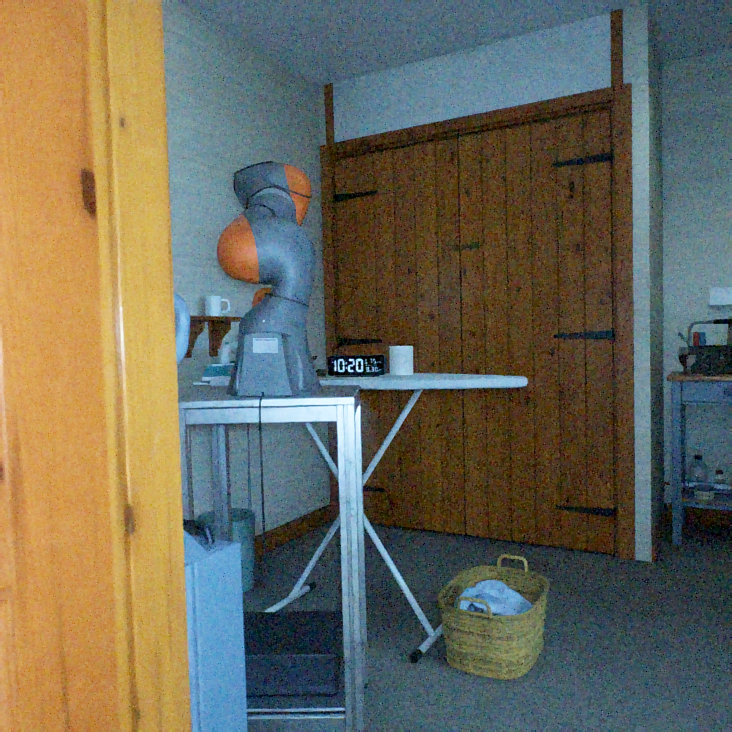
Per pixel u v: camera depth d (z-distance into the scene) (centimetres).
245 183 185.8
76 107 59.5
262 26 284.3
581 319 291.9
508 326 308.7
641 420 281.8
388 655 205.3
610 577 266.1
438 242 323.1
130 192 68.6
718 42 312.2
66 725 58.3
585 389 292.8
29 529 55.1
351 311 349.5
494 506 316.4
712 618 225.5
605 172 283.6
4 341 53.2
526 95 299.1
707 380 293.0
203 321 259.4
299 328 160.2
